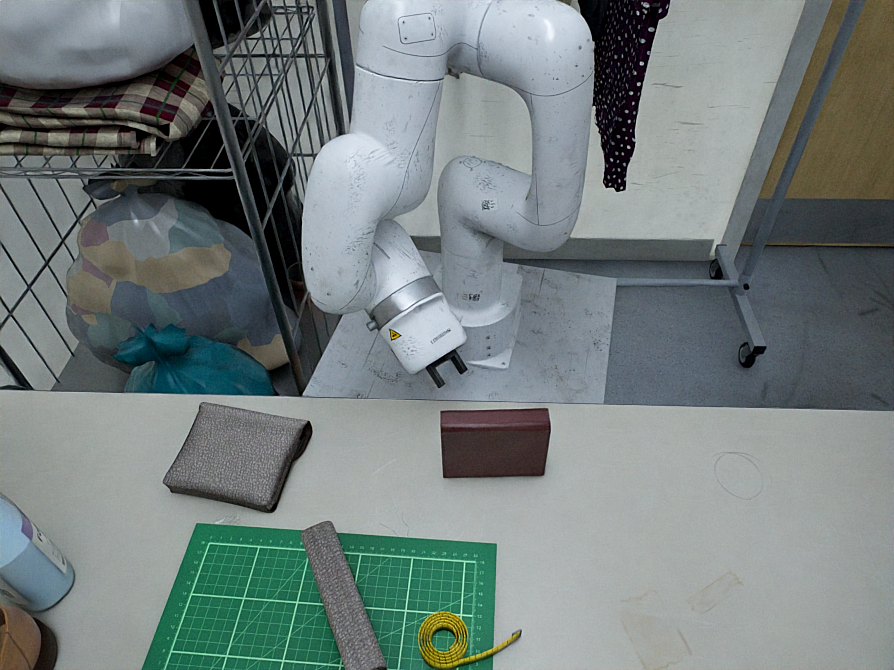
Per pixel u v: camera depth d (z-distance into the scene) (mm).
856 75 1834
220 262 1455
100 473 704
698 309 2070
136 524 661
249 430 700
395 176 583
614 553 629
